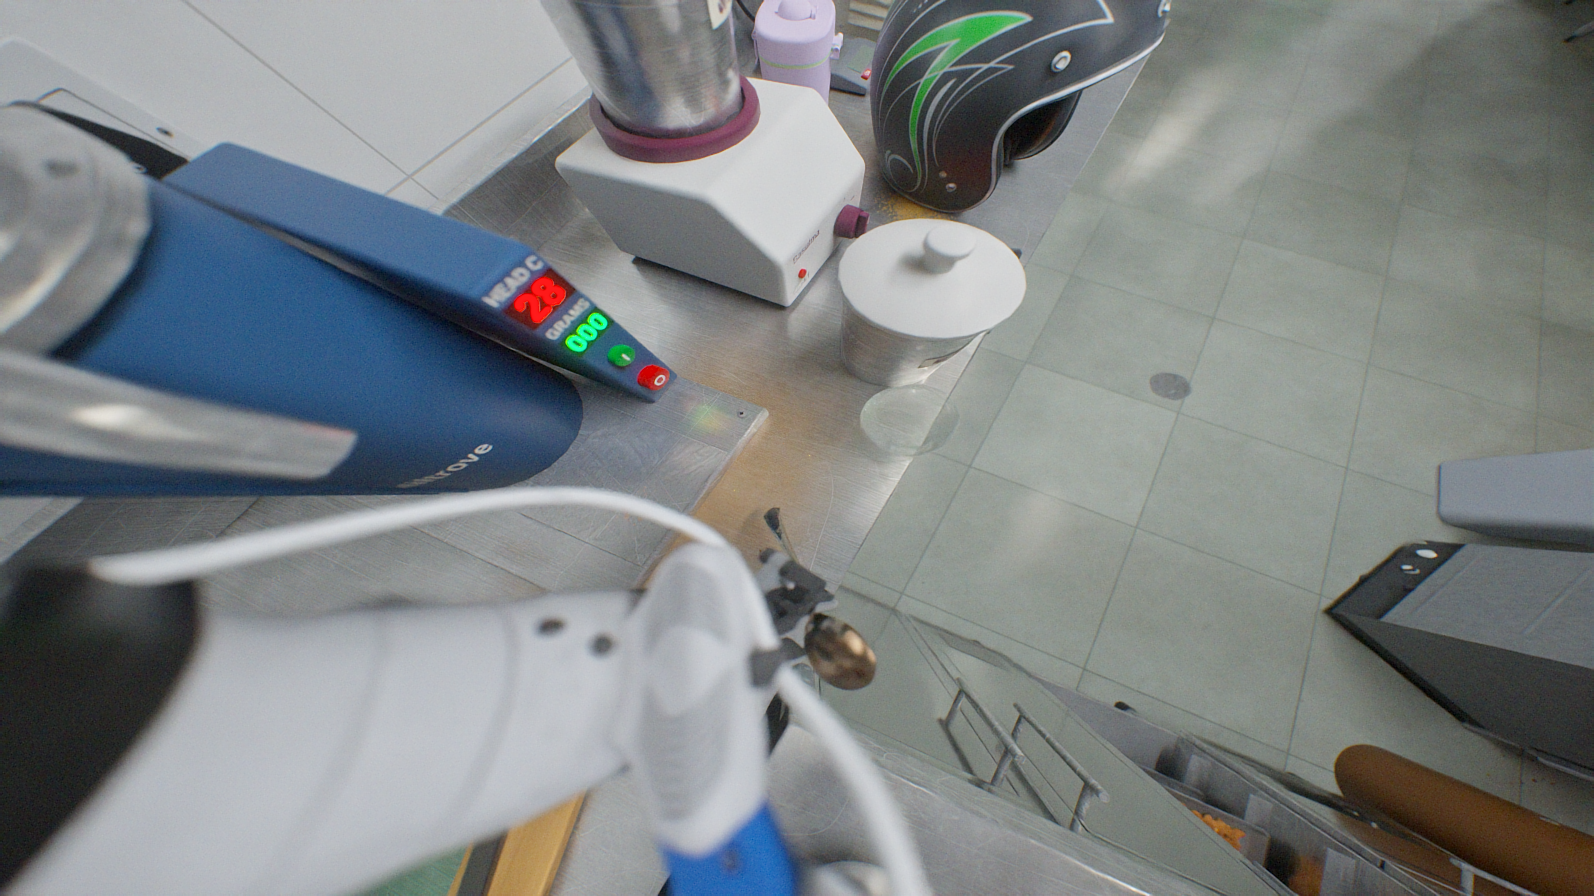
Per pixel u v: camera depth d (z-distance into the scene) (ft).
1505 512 3.617
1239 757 2.827
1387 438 4.307
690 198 1.036
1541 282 5.008
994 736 1.594
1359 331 4.757
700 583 0.388
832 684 0.800
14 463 0.434
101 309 0.408
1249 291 4.943
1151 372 4.562
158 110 0.820
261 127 0.938
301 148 1.007
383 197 0.641
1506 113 6.060
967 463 4.195
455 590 1.179
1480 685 3.032
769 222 1.133
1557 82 6.309
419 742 0.250
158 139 0.822
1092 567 3.854
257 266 0.535
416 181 1.236
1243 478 4.153
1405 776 3.028
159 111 0.821
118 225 0.411
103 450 0.326
